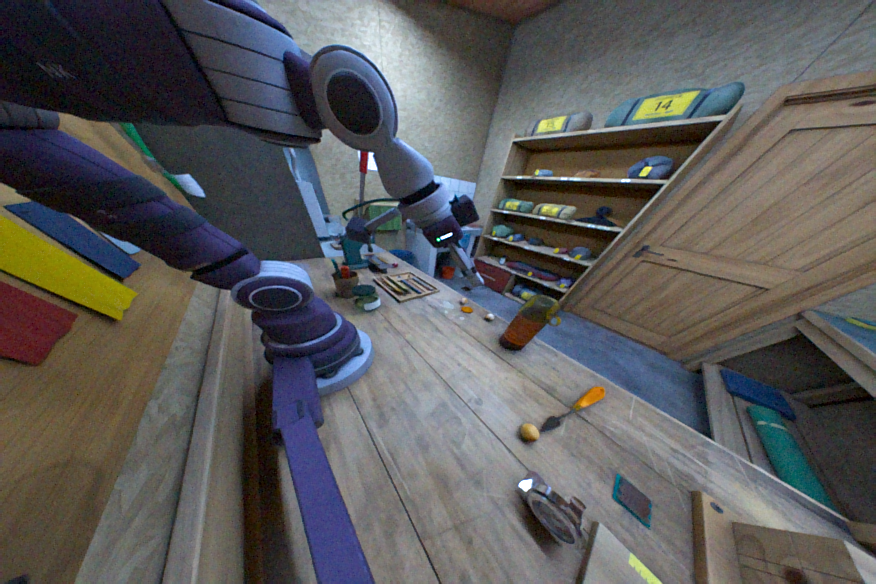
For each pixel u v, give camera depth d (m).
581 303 2.020
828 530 0.235
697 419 1.130
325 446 0.254
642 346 1.715
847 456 0.910
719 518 0.225
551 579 0.182
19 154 0.089
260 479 0.220
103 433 0.130
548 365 0.428
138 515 0.141
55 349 0.129
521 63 1.548
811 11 0.793
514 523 0.212
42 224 0.159
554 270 2.032
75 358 0.136
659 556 0.202
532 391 0.364
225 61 0.073
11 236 0.137
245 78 0.078
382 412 0.300
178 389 0.223
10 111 0.087
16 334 0.113
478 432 0.290
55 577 0.090
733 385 1.177
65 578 0.092
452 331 0.497
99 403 0.136
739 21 0.900
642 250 1.464
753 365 1.293
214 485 0.182
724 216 1.182
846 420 1.008
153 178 0.385
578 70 1.336
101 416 0.133
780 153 0.985
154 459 0.167
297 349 0.244
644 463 0.278
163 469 0.170
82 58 0.070
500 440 0.284
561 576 0.184
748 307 1.242
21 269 0.132
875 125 0.819
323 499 0.136
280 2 0.892
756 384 1.213
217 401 0.240
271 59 0.077
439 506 0.217
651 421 0.337
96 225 0.120
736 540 0.209
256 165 0.562
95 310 0.164
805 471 0.753
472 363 0.409
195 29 0.067
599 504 0.233
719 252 1.250
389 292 0.630
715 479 0.270
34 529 0.091
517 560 0.190
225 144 0.506
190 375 0.249
